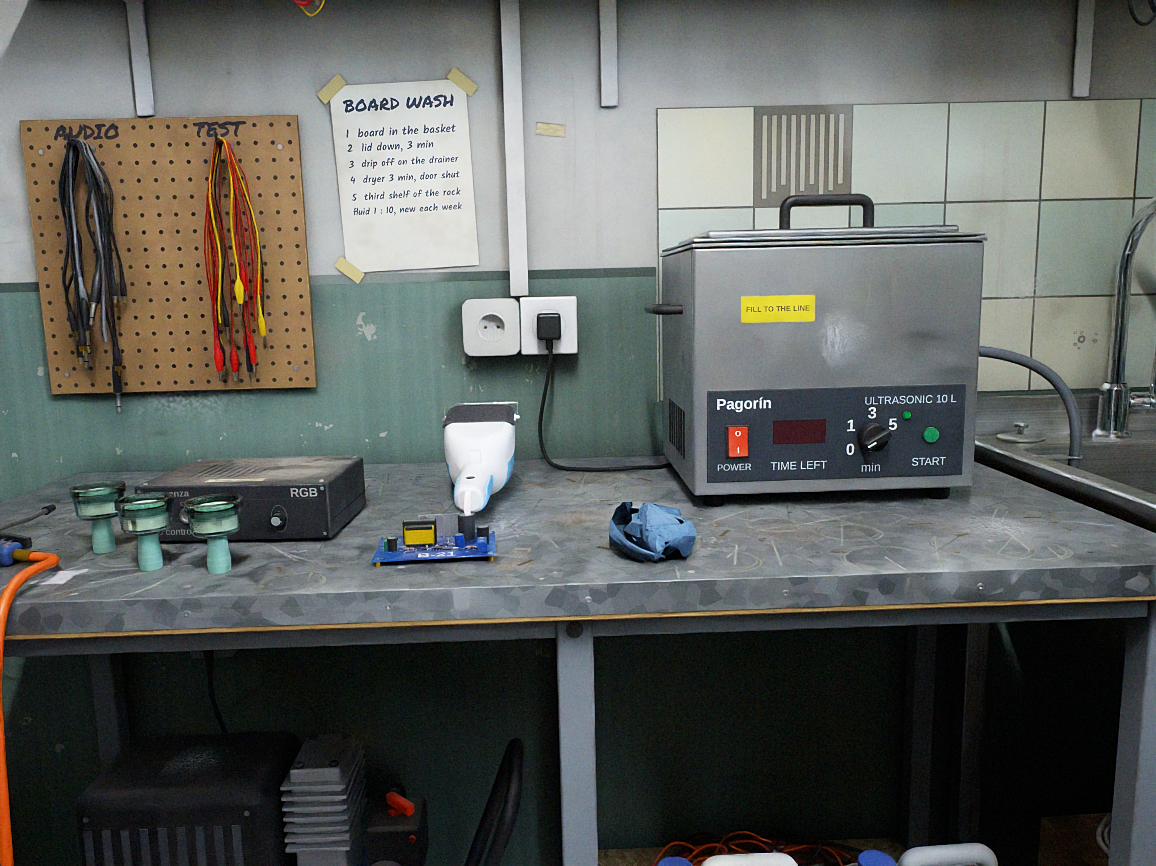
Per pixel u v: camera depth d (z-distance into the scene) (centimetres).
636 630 83.4
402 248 132.1
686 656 143.9
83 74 127.2
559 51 128.6
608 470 126.1
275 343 132.4
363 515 105.3
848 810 149.2
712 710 145.6
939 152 132.2
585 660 83.3
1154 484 130.6
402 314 133.9
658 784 147.4
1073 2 129.7
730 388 101.2
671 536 82.3
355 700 143.4
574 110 130.0
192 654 136.8
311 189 130.7
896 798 149.1
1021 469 118.8
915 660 140.2
